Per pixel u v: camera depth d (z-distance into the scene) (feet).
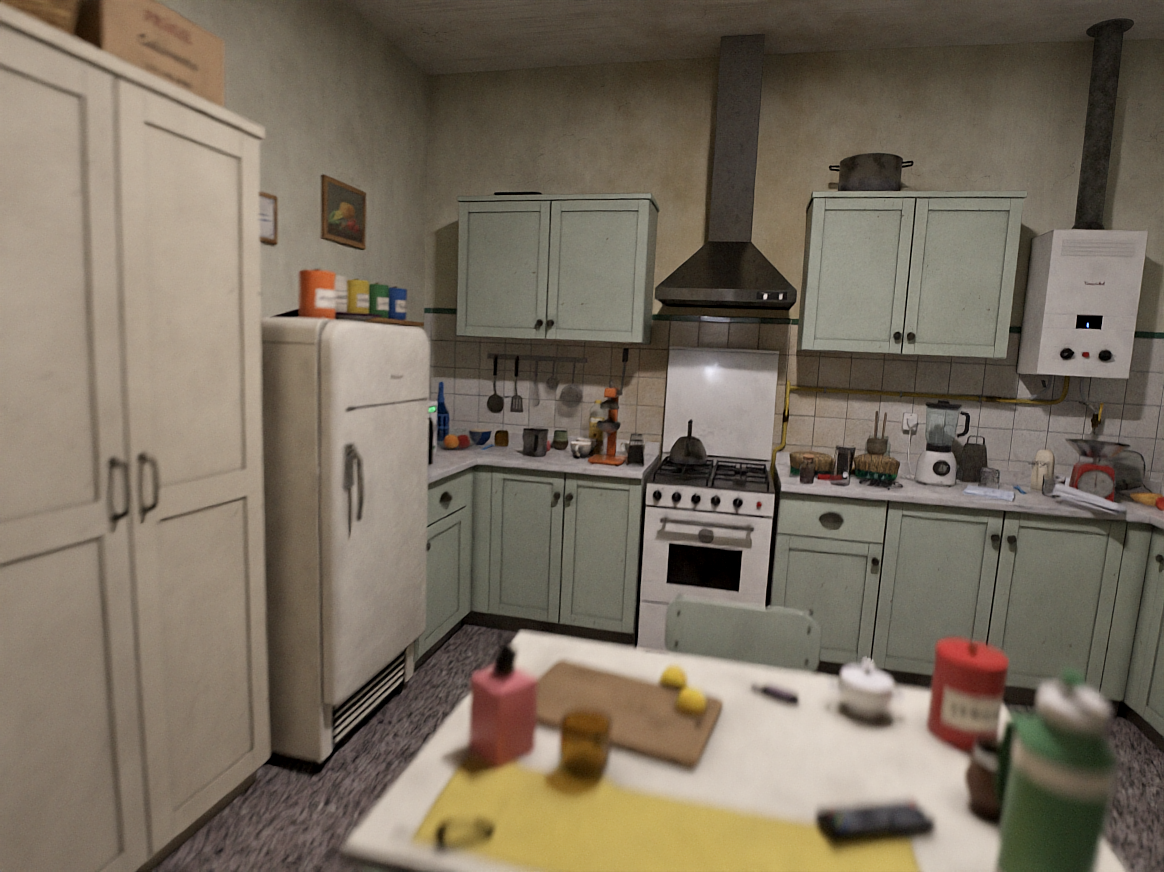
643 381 11.519
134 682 5.087
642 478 9.849
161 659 5.328
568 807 3.031
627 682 4.119
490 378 12.208
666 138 10.989
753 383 10.893
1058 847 2.307
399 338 7.386
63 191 4.299
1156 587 8.059
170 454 5.316
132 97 4.699
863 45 9.971
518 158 11.642
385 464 7.261
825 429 10.868
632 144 11.136
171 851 5.740
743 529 9.156
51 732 4.473
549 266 10.695
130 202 4.760
